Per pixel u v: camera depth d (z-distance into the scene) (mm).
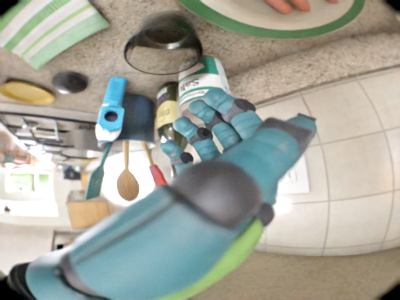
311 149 204
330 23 96
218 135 98
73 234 652
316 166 195
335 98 177
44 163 4181
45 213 2491
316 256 149
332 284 59
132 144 423
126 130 305
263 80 255
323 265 114
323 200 178
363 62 120
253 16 124
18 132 393
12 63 91
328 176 180
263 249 220
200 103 98
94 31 115
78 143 441
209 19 129
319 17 94
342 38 130
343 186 161
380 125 126
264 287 104
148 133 342
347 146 165
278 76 234
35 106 269
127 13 107
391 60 75
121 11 100
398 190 92
